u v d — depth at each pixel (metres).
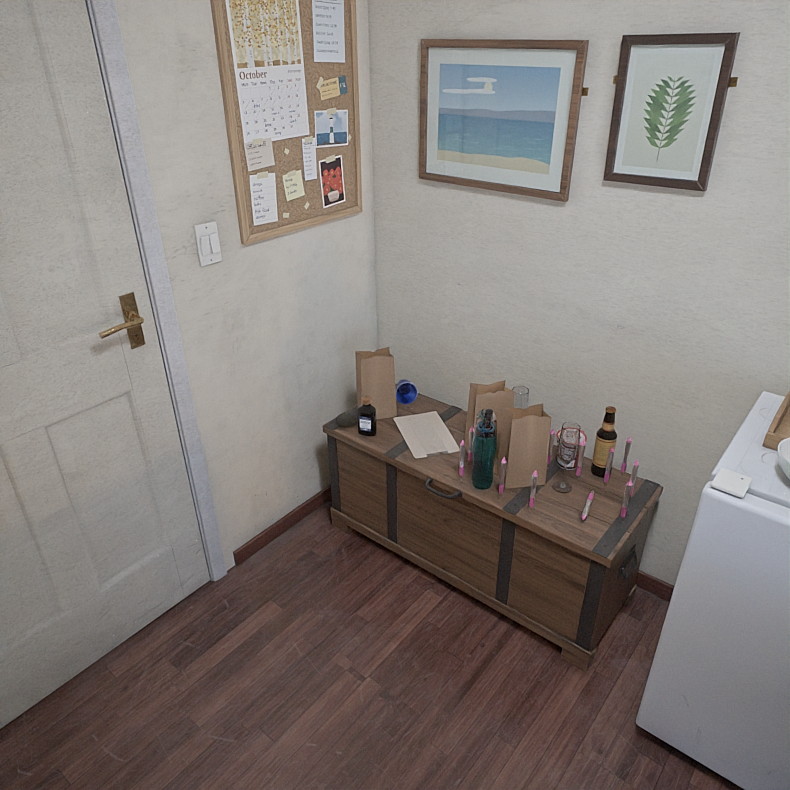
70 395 1.602
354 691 1.836
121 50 1.429
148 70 1.503
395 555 2.313
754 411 1.558
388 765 1.650
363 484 2.233
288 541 2.382
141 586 1.974
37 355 1.507
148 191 1.581
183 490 1.987
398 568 2.257
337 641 1.988
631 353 1.864
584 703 1.796
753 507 1.254
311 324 2.207
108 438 1.728
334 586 2.186
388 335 2.477
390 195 2.199
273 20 1.712
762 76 1.408
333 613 2.084
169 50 1.528
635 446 1.977
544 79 1.703
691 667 1.499
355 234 2.242
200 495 2.031
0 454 1.521
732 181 1.525
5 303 1.428
